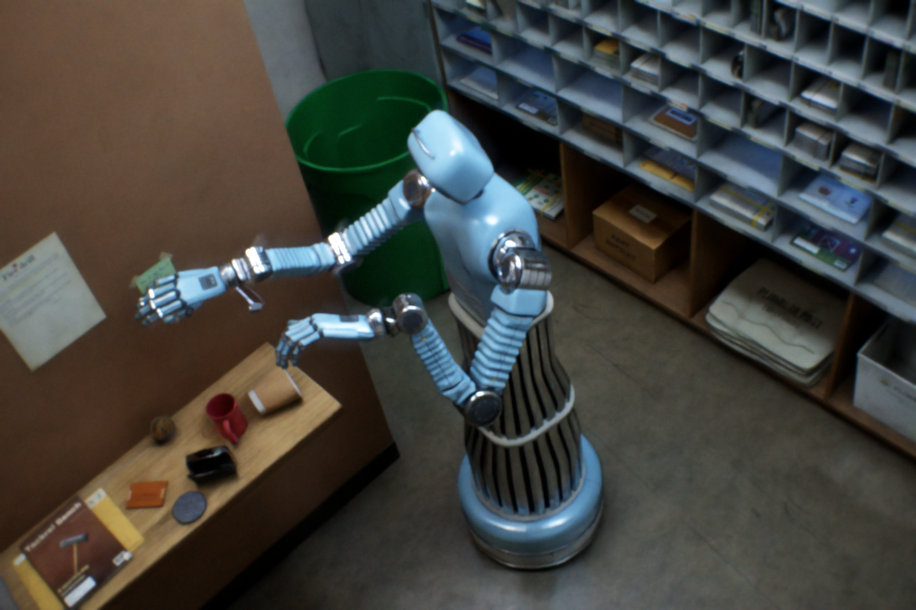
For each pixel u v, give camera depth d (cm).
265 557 306.2
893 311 262.5
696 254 320.9
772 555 287.9
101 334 215.8
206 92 204.2
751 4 235.9
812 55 232.4
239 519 287.4
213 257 229.5
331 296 268.0
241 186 224.9
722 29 246.6
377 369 363.0
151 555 217.3
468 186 191.8
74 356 213.0
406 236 351.6
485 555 304.2
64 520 226.0
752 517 297.9
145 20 184.3
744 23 245.9
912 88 218.5
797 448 311.8
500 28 319.9
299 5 410.7
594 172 362.4
